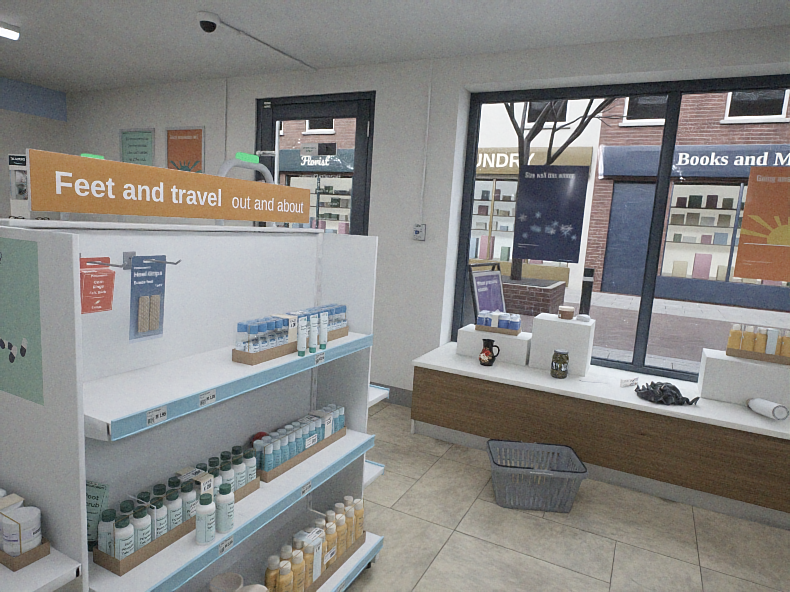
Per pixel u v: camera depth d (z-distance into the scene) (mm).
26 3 2782
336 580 1617
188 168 4341
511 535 2170
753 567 2056
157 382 1168
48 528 981
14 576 899
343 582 1617
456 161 3317
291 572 1448
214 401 1149
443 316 3454
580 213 3189
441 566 1944
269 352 1398
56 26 3118
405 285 3528
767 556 2135
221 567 1617
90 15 2901
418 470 2692
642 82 2937
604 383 2832
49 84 4676
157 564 1098
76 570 934
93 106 4823
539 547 2099
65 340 892
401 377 3617
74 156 1078
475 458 2874
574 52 2892
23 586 877
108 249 1154
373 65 3466
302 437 1605
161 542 1141
